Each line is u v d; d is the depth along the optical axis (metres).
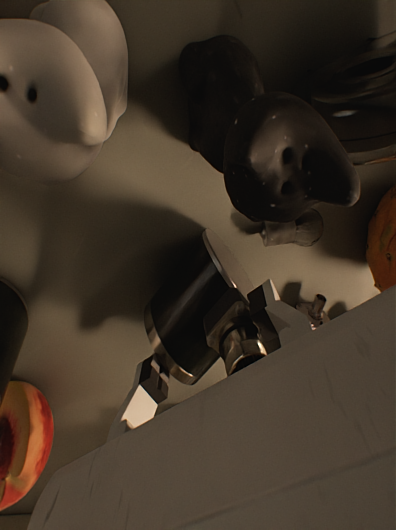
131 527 0.099
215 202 0.194
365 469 0.070
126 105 0.153
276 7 0.152
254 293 0.148
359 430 0.074
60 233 0.182
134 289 0.212
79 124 0.056
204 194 0.190
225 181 0.091
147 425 0.126
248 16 0.151
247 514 0.081
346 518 0.067
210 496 0.088
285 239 0.198
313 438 0.079
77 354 0.229
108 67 0.108
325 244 0.229
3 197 0.166
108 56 0.110
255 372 0.105
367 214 0.224
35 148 0.064
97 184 0.174
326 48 0.165
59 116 0.058
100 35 0.109
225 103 0.116
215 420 0.104
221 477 0.090
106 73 0.106
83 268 0.196
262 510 0.079
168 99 0.161
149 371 0.165
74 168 0.072
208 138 0.126
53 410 0.252
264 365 0.105
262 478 0.082
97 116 0.058
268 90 0.169
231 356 0.138
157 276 0.211
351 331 0.091
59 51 0.060
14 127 0.062
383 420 0.072
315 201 0.086
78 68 0.061
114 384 0.252
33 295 0.198
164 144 0.171
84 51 0.096
